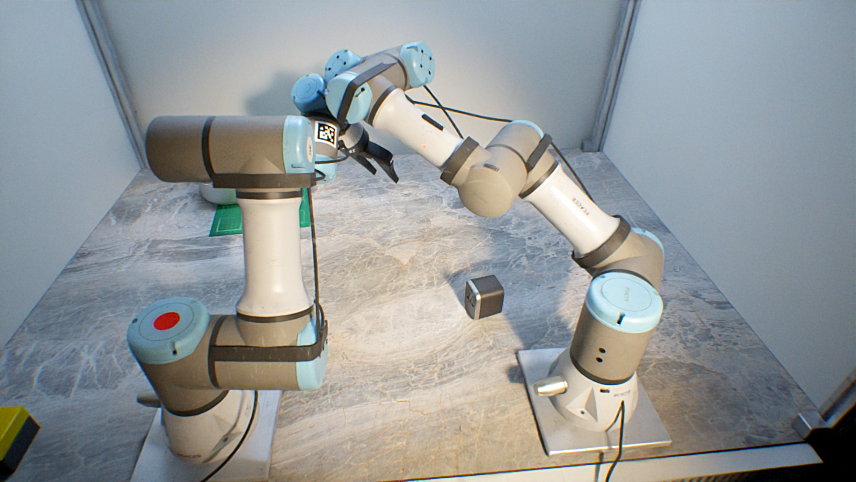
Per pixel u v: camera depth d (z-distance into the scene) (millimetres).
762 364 762
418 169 1272
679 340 802
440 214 1102
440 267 952
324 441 655
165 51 1118
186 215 1094
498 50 1187
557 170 654
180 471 606
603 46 1203
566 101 1287
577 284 914
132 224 1064
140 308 856
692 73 947
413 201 1146
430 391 721
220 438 620
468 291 825
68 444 646
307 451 644
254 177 500
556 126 1330
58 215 931
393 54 661
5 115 806
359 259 970
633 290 586
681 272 943
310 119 726
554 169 653
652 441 643
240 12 1082
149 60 1127
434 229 1055
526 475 622
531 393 705
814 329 696
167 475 602
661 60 1050
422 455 640
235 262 961
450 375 745
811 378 704
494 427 674
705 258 937
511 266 955
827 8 647
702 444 653
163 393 554
